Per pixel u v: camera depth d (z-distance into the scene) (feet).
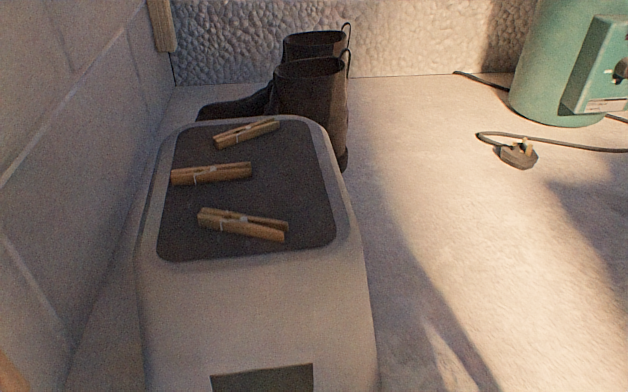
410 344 1.589
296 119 1.575
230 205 1.198
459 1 3.106
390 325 1.654
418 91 3.218
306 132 1.498
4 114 1.216
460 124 2.832
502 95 3.155
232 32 3.124
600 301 1.728
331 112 2.117
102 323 1.674
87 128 1.746
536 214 2.138
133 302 1.750
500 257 1.918
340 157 2.333
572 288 1.780
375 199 2.242
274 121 1.560
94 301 1.719
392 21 3.159
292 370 1.516
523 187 2.307
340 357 1.194
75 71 1.674
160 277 1.016
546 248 1.957
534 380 1.477
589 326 1.639
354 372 1.251
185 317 1.047
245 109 2.590
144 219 1.176
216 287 1.012
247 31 3.128
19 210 1.265
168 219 1.156
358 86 3.294
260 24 3.105
